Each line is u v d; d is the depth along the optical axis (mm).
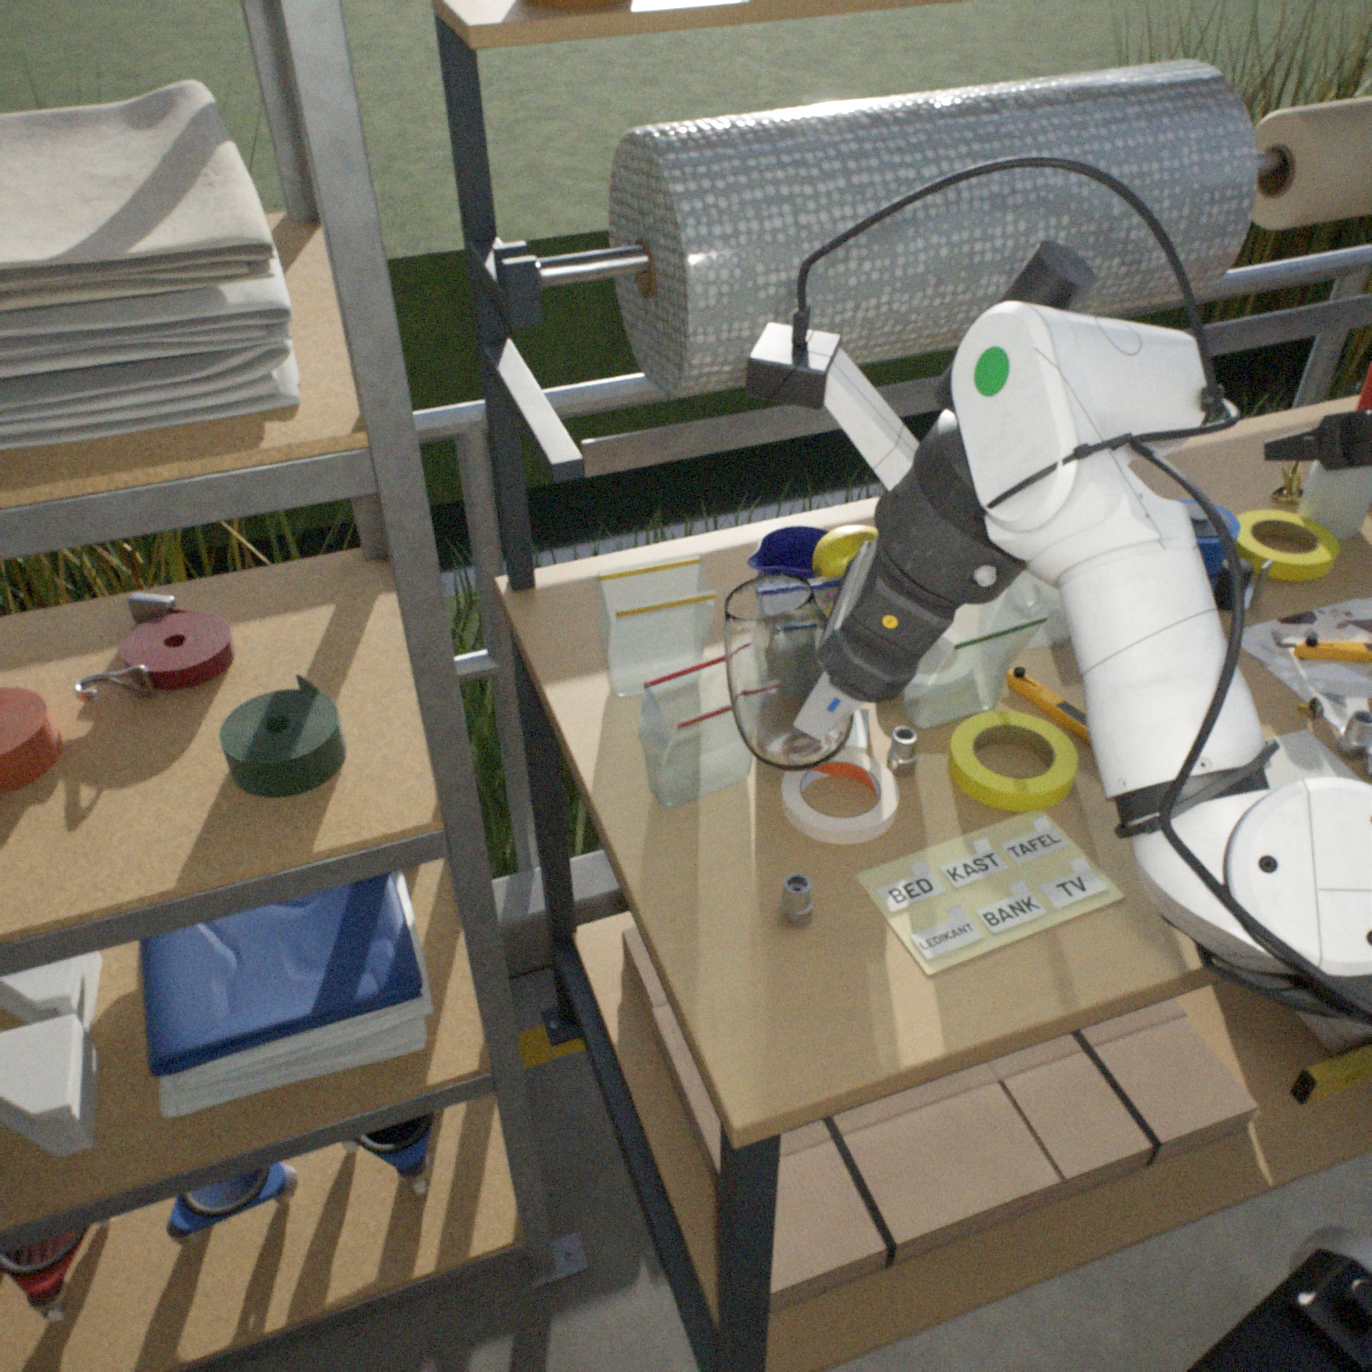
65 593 3018
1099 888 1128
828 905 1118
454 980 1498
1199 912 525
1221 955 581
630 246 1149
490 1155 1755
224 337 884
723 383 1170
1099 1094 1640
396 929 1432
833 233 1088
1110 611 561
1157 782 539
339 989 1374
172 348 881
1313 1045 1759
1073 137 1151
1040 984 1050
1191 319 586
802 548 1403
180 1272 1635
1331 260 2017
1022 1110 1623
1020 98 1163
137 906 1086
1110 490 550
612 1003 1820
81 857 1118
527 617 1461
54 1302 1561
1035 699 1327
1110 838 1179
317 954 1415
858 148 1099
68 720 1263
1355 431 1204
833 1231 1501
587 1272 1747
